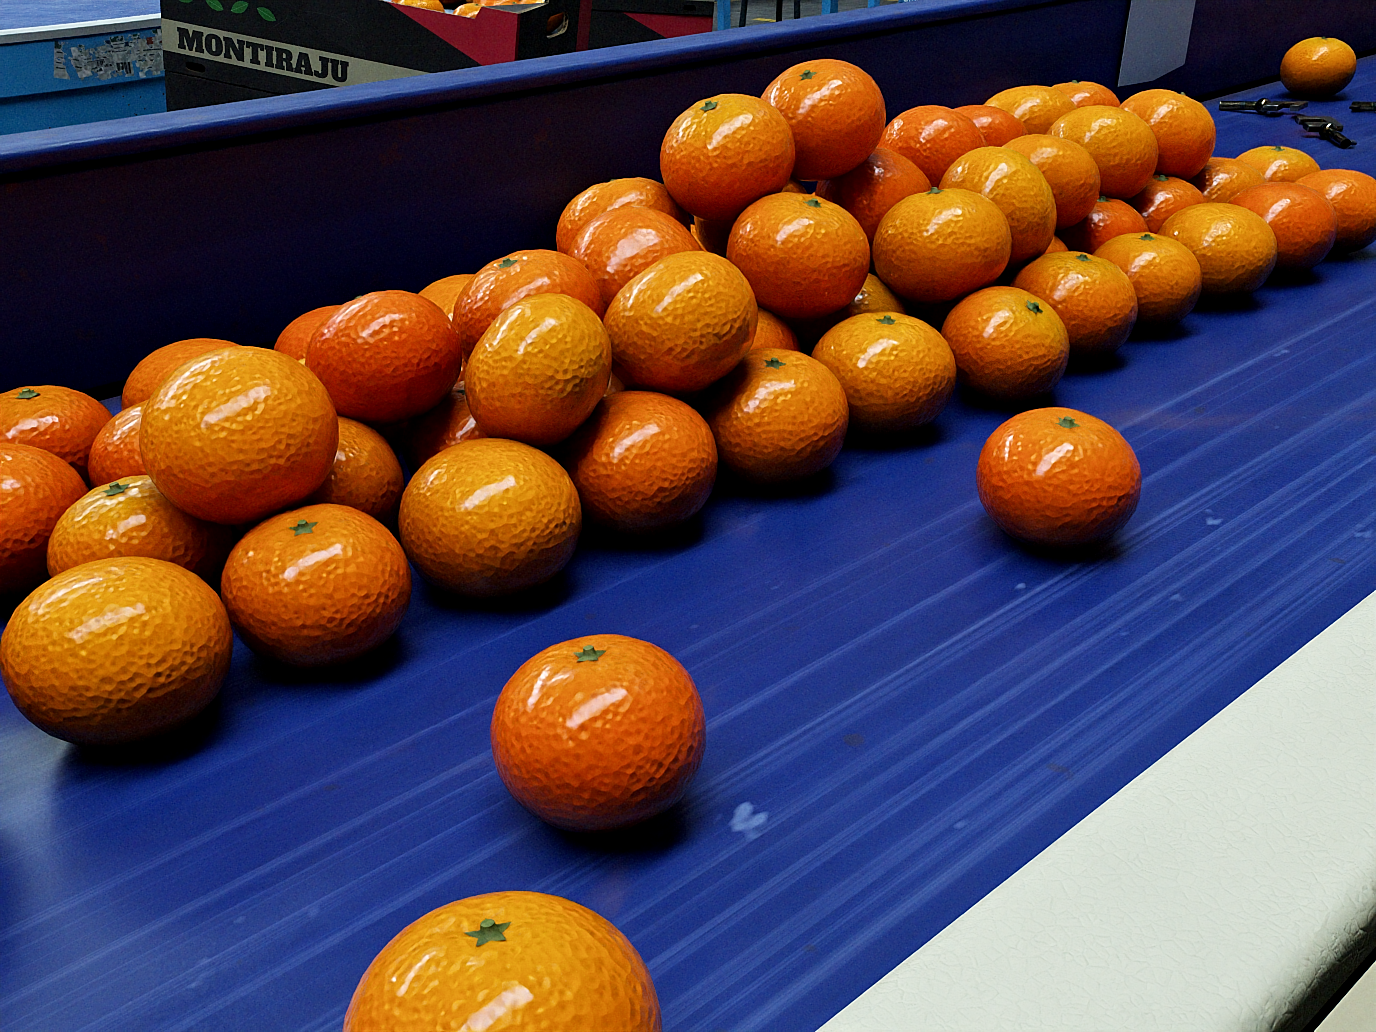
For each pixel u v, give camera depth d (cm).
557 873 32.8
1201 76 115.3
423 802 35.3
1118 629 42.0
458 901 26.0
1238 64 118.8
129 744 36.6
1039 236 61.1
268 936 31.1
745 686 39.7
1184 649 40.9
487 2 183.8
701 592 44.5
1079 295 59.1
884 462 53.2
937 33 90.9
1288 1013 14.1
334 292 66.9
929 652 41.1
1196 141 72.8
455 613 43.7
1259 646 41.0
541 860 33.2
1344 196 73.4
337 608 38.6
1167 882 15.3
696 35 80.4
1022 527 44.9
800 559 46.4
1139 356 62.9
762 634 42.2
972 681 39.7
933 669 40.2
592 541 47.8
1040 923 14.7
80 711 35.2
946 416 57.1
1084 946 14.4
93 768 36.9
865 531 48.1
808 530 48.2
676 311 46.6
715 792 35.4
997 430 46.4
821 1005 29.0
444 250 70.4
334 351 45.3
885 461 53.3
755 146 55.1
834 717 38.2
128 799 35.6
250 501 39.8
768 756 36.7
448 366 46.5
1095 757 36.4
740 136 55.1
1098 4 102.1
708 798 35.2
